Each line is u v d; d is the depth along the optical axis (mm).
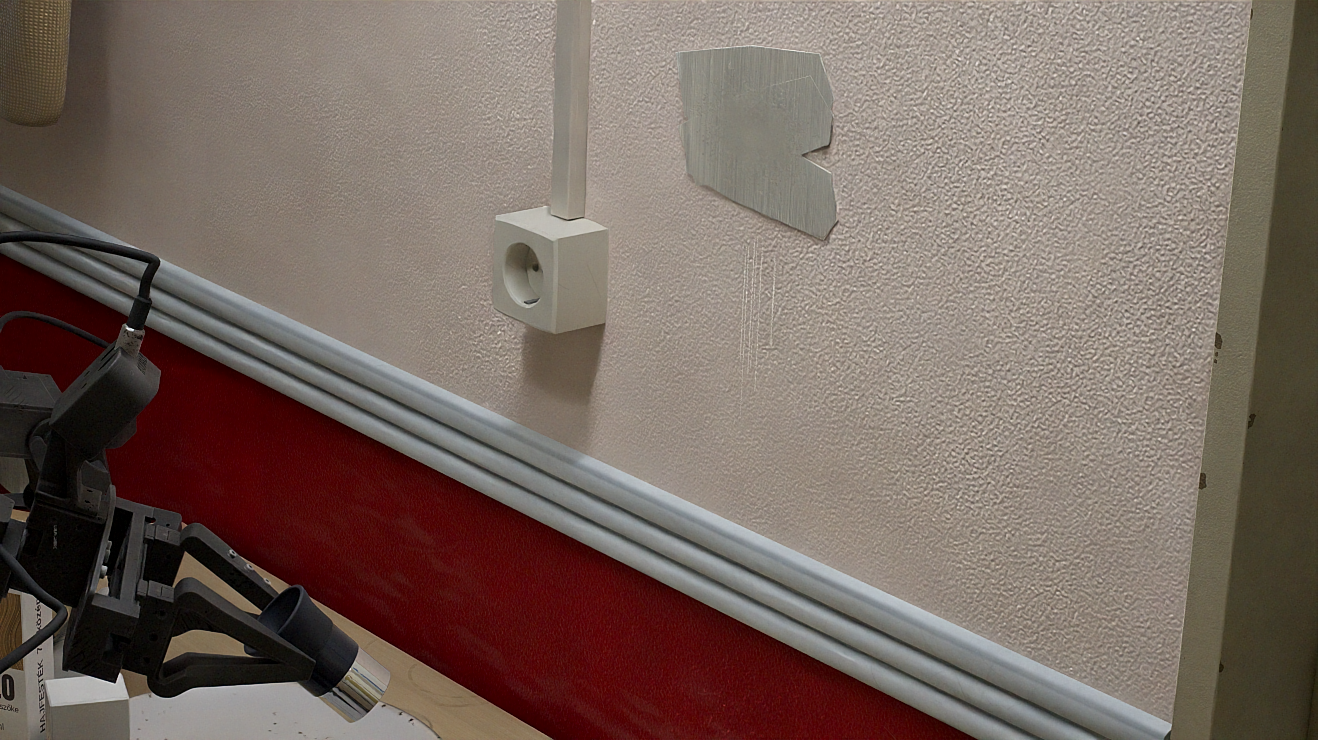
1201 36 1317
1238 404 1331
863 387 1544
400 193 1859
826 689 1617
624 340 1702
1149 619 1412
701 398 1655
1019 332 1445
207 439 2121
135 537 1310
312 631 1295
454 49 1781
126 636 1218
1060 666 1467
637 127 1654
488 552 1858
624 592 1750
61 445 1264
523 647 1847
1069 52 1383
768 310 1594
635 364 1698
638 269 1678
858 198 1519
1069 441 1432
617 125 1668
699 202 1623
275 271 1999
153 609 1244
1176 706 1398
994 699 1494
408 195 1852
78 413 1239
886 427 1536
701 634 1697
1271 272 1307
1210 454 1351
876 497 1553
